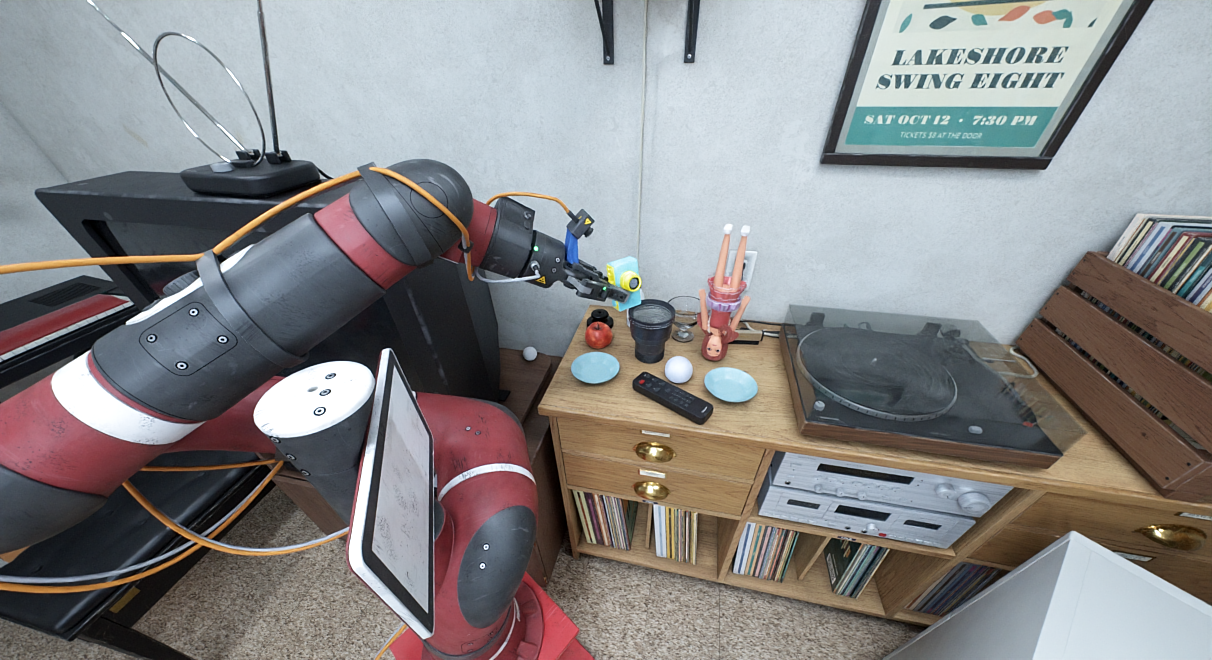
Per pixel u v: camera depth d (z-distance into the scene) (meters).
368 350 0.701
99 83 1.099
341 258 0.321
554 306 1.243
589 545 1.326
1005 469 0.708
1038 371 0.919
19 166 1.259
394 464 0.358
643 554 1.299
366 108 0.984
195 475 1.105
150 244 0.656
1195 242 0.662
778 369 0.942
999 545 0.848
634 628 1.202
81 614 0.844
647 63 0.805
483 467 0.510
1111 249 0.833
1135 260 0.751
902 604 1.087
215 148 1.149
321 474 0.307
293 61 0.951
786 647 1.156
